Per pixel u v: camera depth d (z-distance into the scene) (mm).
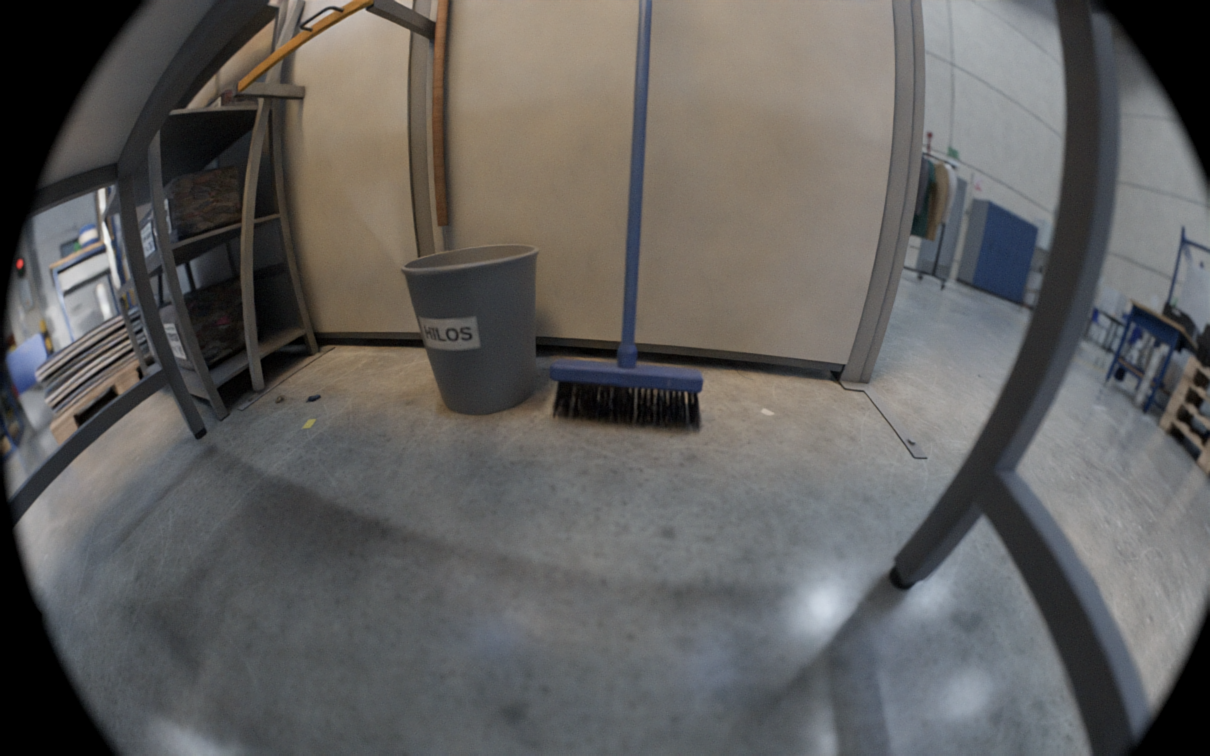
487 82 554
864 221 613
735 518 469
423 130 624
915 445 595
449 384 633
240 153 605
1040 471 483
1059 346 151
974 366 1032
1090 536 286
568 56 518
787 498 499
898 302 1894
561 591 369
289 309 927
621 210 692
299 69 478
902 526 428
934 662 240
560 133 614
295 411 647
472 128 615
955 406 747
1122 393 991
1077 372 1207
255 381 673
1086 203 93
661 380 597
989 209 3703
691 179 639
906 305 1852
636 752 216
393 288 847
